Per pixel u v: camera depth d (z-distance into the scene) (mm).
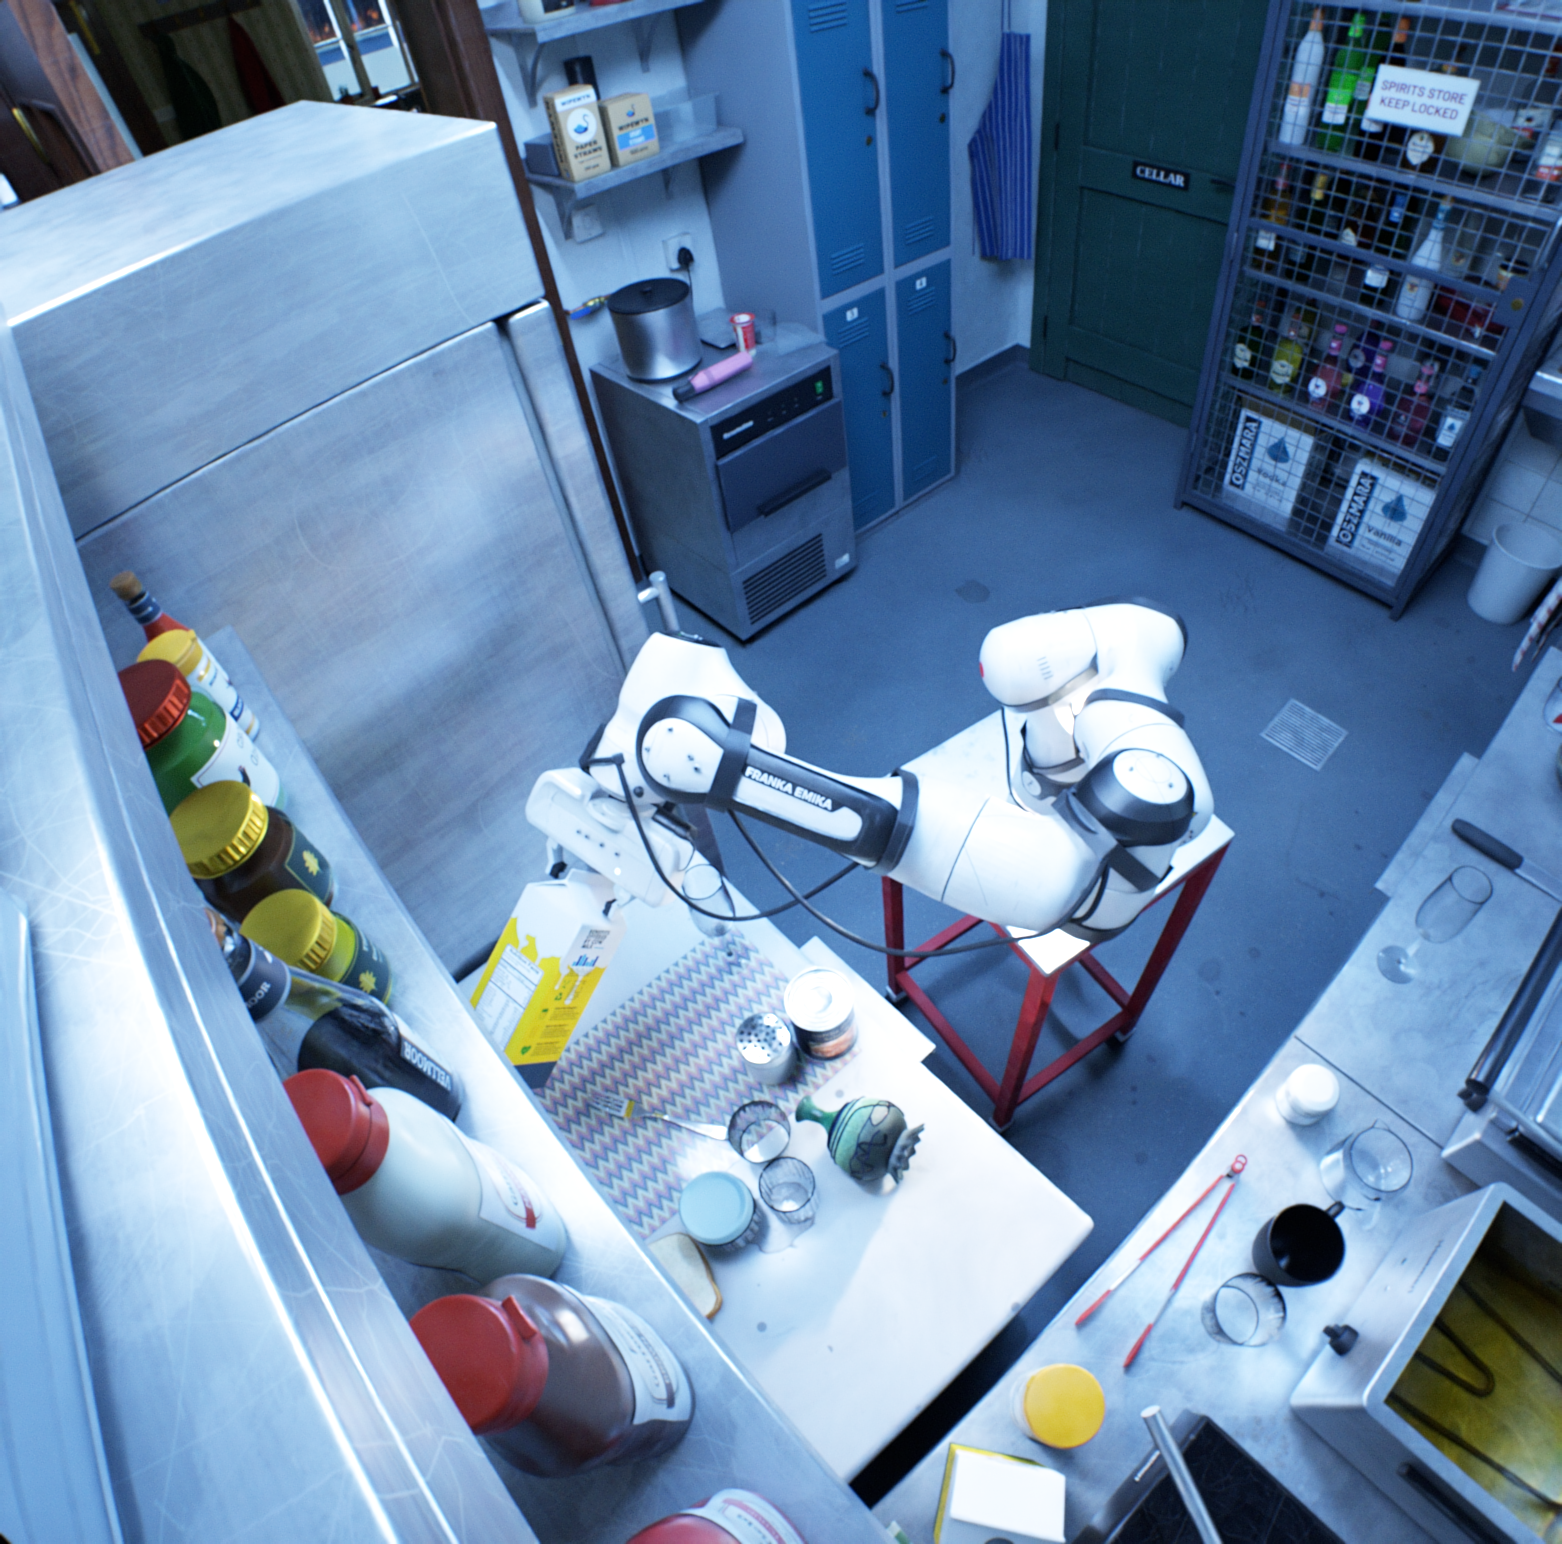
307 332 690
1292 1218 871
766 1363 932
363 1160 275
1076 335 3581
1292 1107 967
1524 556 2620
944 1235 1006
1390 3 1729
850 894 2291
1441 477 2514
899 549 3143
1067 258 3369
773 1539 280
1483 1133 854
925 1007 1864
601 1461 263
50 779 151
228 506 726
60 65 828
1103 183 3034
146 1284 93
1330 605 2773
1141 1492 731
